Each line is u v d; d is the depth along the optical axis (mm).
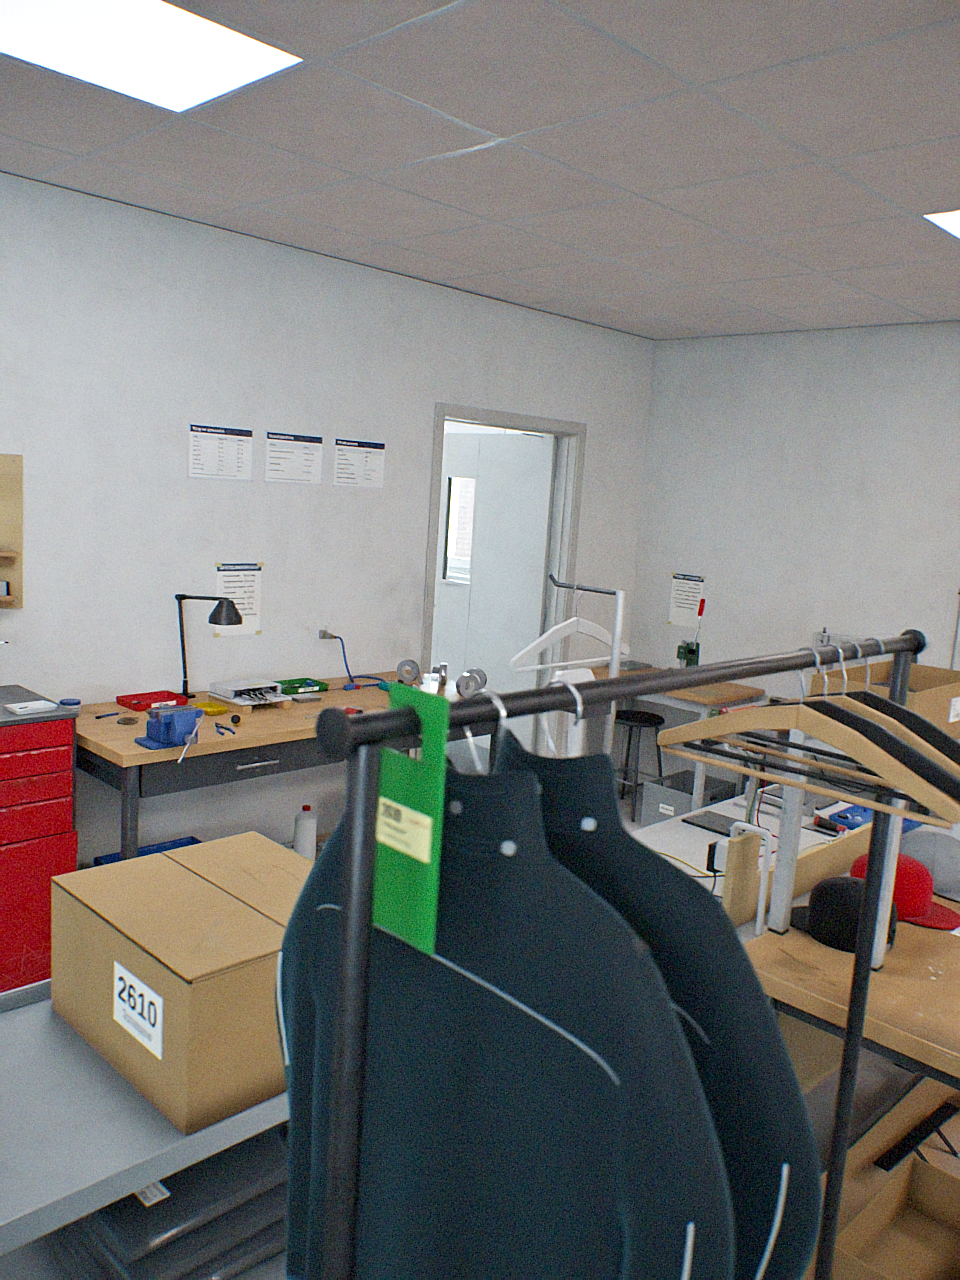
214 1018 1442
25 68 2397
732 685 5581
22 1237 1233
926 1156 2542
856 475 5111
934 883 2547
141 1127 1452
